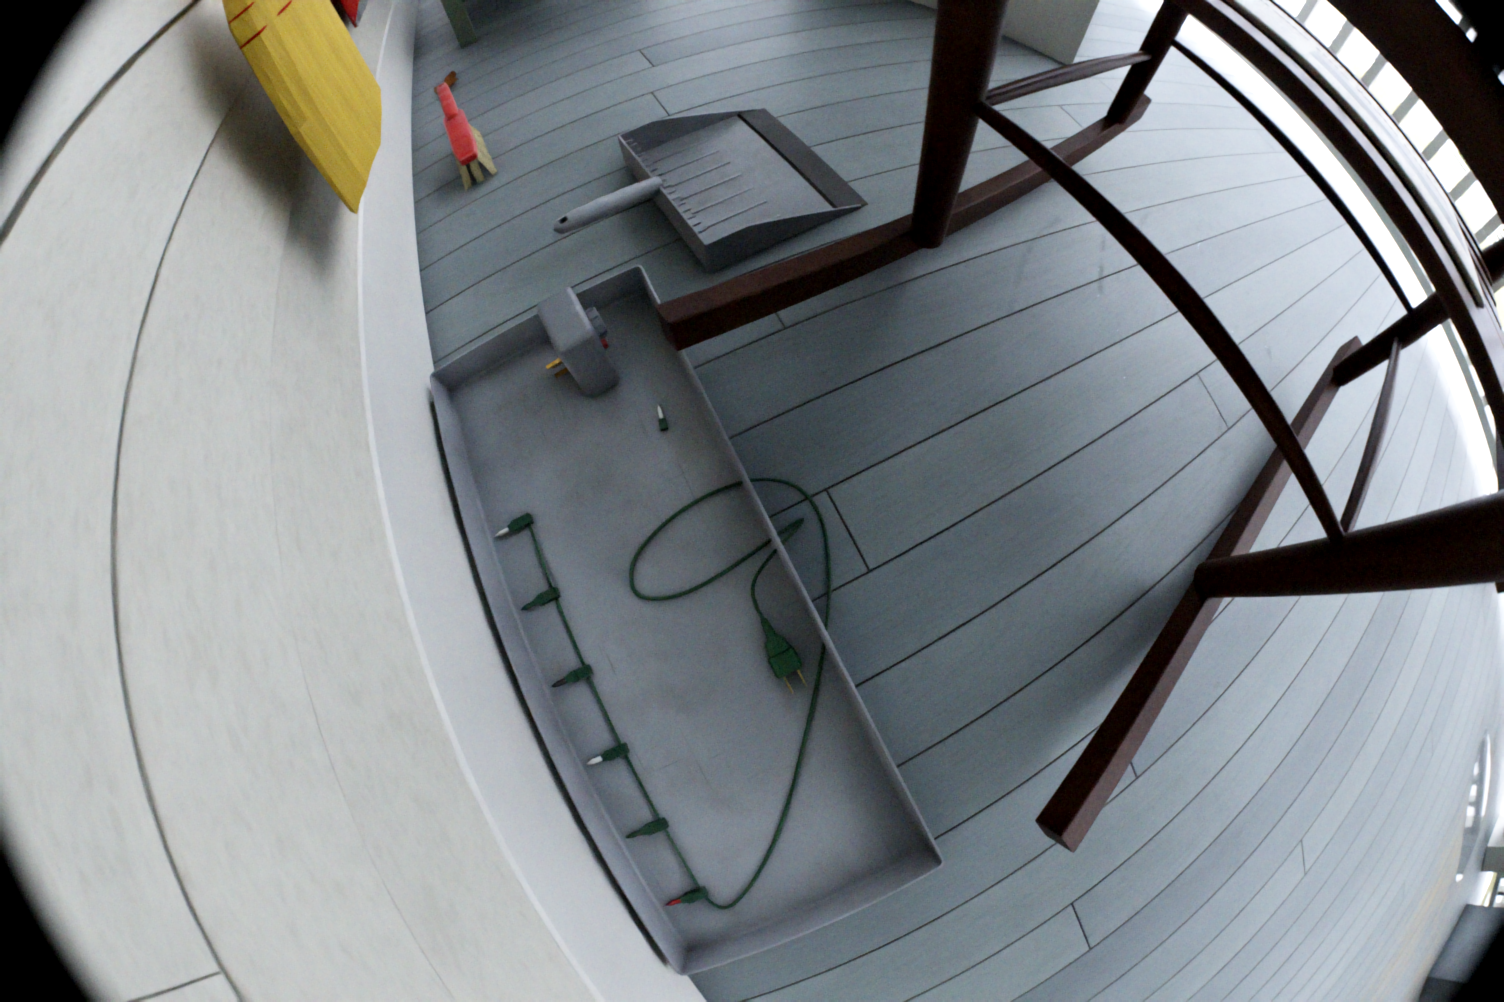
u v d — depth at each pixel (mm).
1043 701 433
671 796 412
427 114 670
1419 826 302
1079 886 380
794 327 528
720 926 378
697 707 432
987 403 507
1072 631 449
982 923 376
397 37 642
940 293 541
